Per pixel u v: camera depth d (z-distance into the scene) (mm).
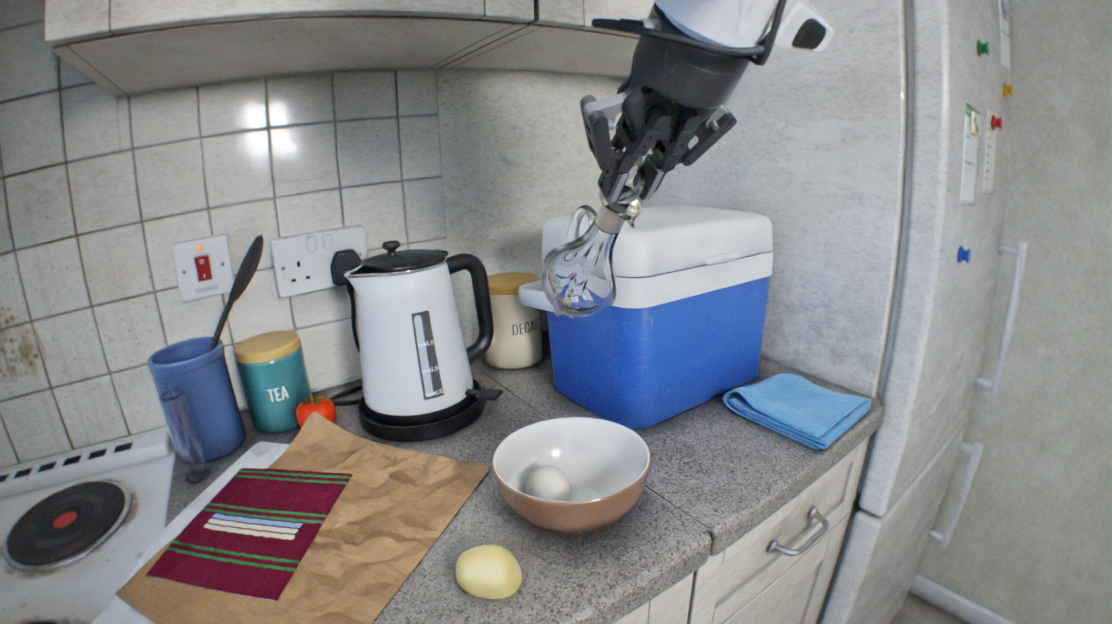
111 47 327
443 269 653
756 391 686
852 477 713
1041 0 757
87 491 494
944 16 497
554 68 853
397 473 570
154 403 633
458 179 853
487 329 772
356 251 750
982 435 1111
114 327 578
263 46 468
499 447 502
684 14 270
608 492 519
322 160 715
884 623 1116
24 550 369
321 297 765
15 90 413
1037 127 860
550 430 553
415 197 818
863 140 642
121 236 561
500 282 839
